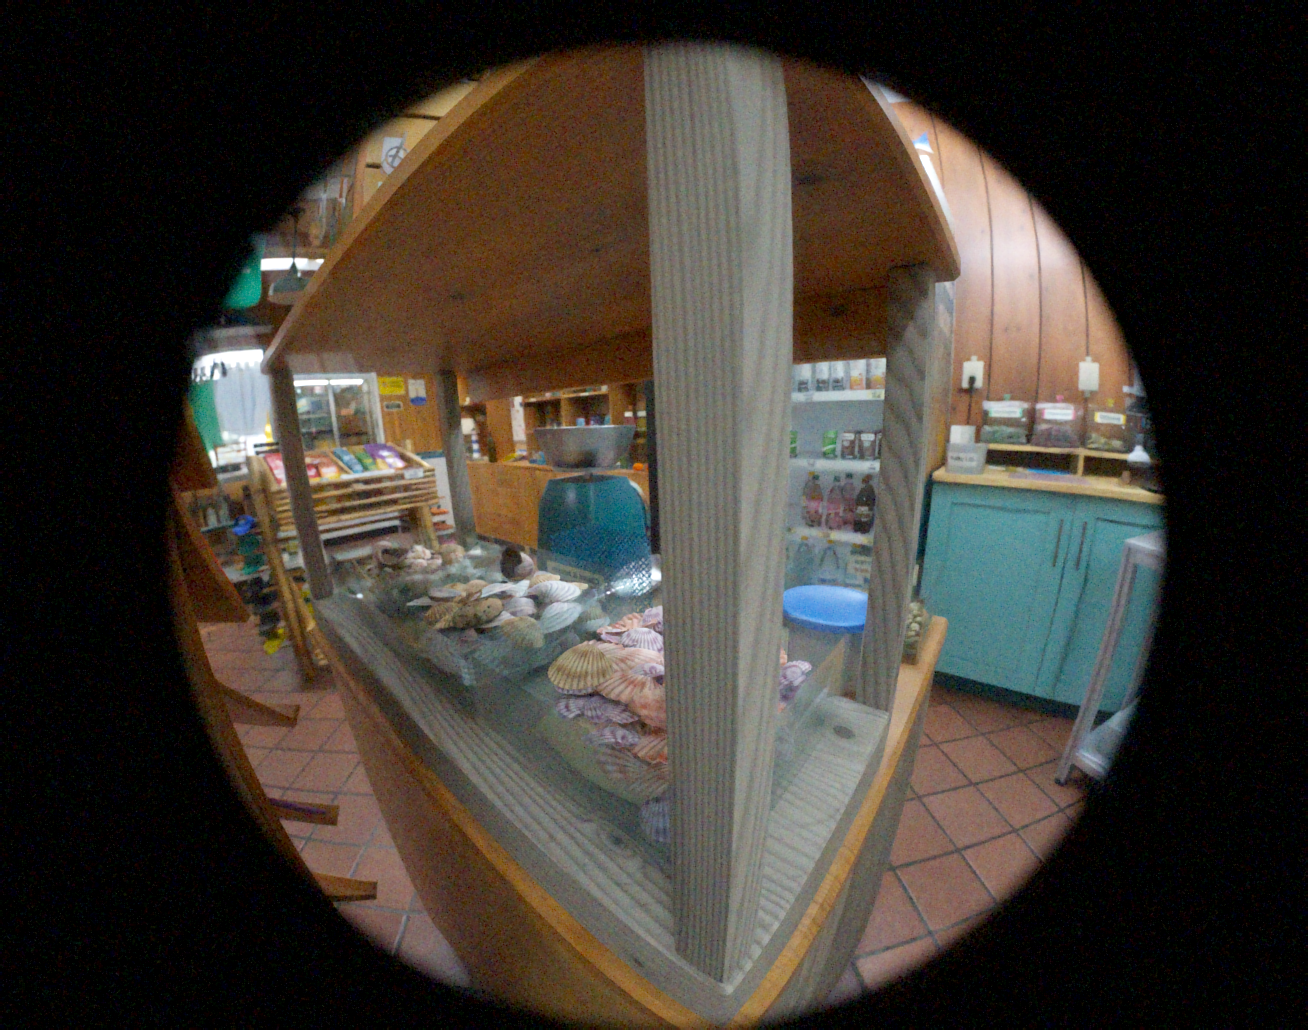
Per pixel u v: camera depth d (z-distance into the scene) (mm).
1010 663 1519
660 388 111
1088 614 1318
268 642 1808
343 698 630
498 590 478
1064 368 1602
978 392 1848
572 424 3385
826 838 230
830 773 277
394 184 160
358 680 480
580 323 433
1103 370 1497
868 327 328
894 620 323
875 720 325
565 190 173
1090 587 1302
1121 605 978
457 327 411
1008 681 1527
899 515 306
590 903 208
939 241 223
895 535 310
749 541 108
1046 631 1414
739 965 166
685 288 100
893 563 316
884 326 320
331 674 1945
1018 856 942
